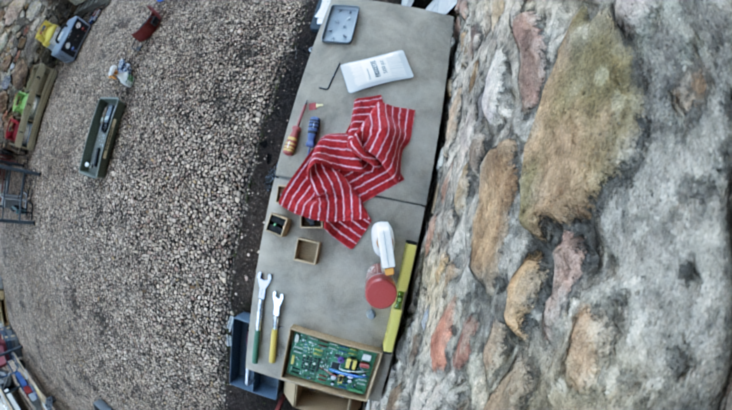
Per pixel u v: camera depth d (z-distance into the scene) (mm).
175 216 1244
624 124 122
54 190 1266
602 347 117
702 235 65
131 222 1243
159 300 1223
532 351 195
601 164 141
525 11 302
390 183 738
